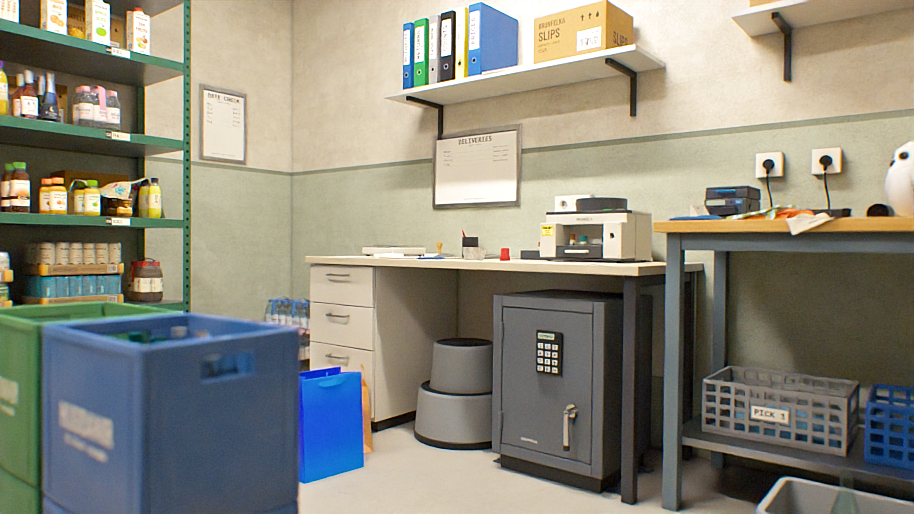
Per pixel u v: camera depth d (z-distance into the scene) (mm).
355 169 3666
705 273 2444
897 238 1600
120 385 999
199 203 3549
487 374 2619
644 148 2591
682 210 2497
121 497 1000
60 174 2845
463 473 2263
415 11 3366
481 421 2535
